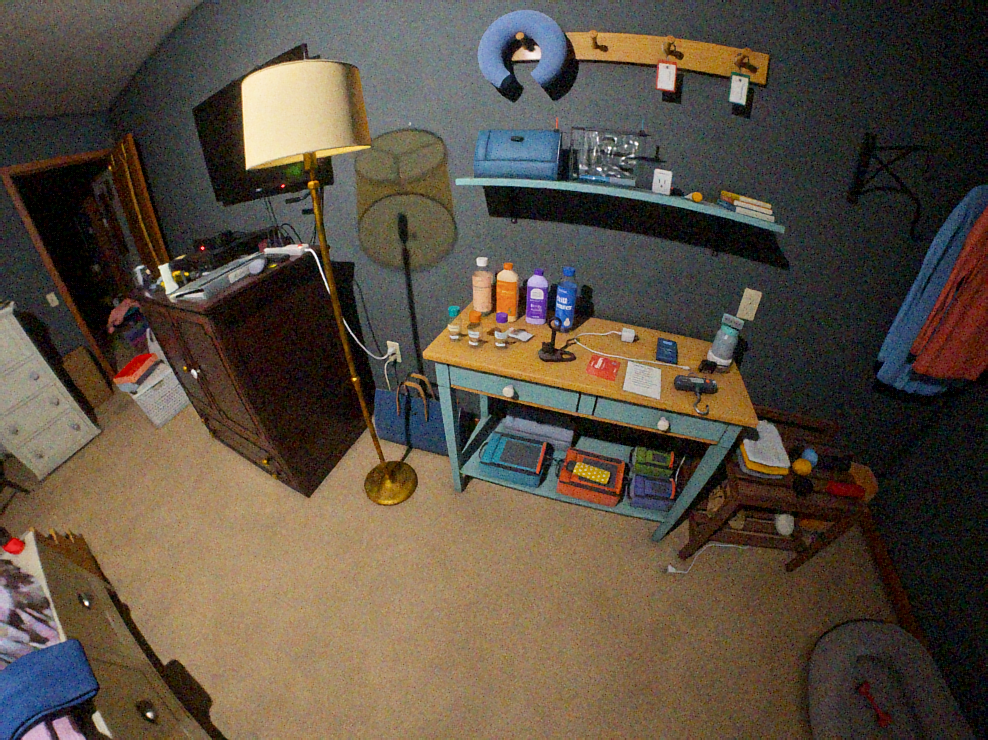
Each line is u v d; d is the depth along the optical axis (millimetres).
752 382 1080
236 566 1041
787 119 582
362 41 833
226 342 883
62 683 254
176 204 1688
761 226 646
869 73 401
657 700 691
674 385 846
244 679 690
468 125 948
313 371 1322
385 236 1309
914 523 728
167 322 1015
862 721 417
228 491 1349
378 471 1508
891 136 453
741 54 511
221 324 852
